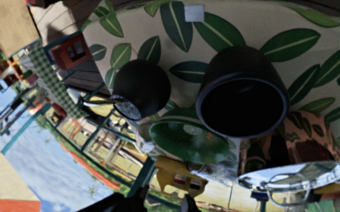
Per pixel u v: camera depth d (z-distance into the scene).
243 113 0.142
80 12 1.040
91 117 4.462
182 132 0.286
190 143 0.282
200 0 0.125
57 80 0.797
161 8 0.143
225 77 0.085
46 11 1.198
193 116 0.179
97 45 0.231
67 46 0.948
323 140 0.084
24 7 1.163
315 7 0.354
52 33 1.486
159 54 0.192
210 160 0.234
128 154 4.594
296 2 0.408
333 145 0.073
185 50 0.171
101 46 0.229
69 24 1.214
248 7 0.104
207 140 0.261
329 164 0.072
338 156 0.062
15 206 0.479
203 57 0.167
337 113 0.105
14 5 0.977
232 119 0.141
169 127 0.277
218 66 0.102
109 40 0.210
